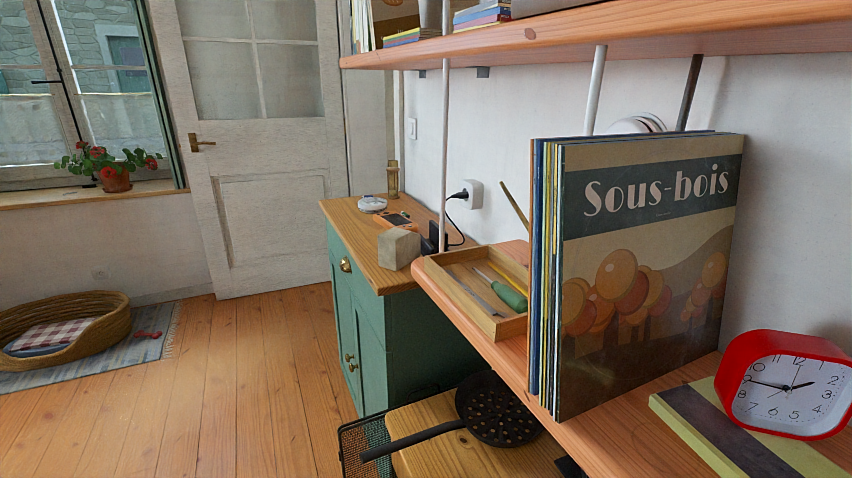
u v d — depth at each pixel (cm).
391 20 106.1
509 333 57.8
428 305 98.1
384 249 95.7
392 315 94.3
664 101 58.6
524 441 82.3
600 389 45.6
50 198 207.6
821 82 41.9
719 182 48.4
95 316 222.7
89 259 222.5
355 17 119.3
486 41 53.7
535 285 43.9
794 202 45.9
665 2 30.8
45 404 167.2
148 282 240.8
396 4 106.2
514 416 93.5
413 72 141.4
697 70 48.0
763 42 33.9
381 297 92.9
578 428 43.0
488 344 57.2
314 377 187.1
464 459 82.8
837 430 37.9
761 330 39.8
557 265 39.5
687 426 41.3
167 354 200.5
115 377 183.9
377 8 104.1
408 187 163.9
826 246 43.7
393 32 106.7
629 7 33.7
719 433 40.5
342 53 224.8
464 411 94.8
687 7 29.3
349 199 154.4
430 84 130.3
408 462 81.9
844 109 40.6
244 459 145.4
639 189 42.0
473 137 110.5
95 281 227.8
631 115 63.6
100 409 165.9
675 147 43.3
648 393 48.0
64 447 147.7
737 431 40.7
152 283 242.0
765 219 48.9
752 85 47.9
